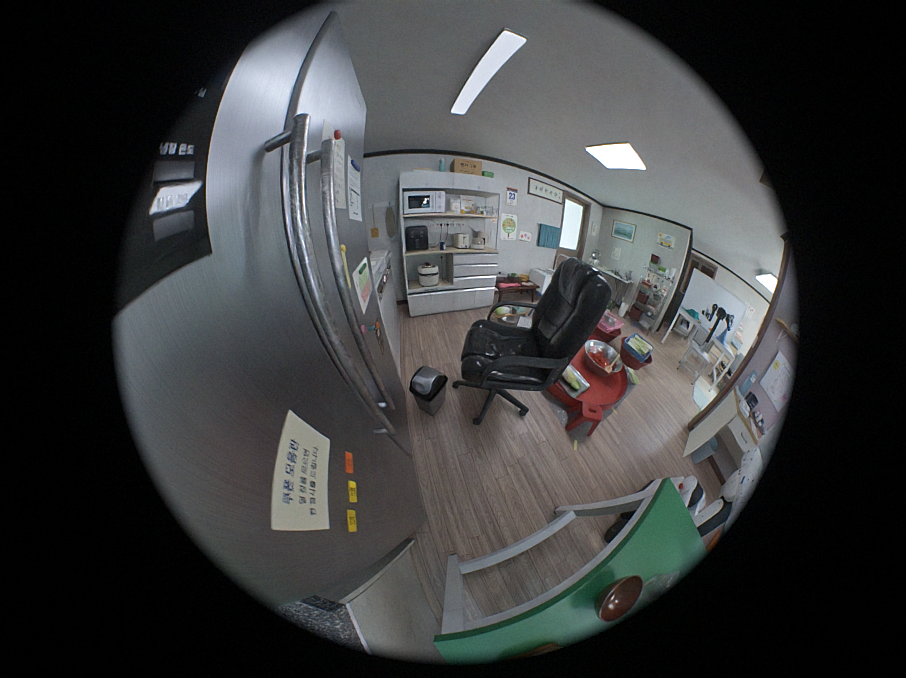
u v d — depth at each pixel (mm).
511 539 346
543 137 864
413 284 2153
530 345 1008
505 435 946
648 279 1795
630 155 457
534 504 513
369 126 714
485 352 905
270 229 101
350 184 338
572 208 2441
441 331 1964
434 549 314
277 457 66
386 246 2013
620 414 877
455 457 827
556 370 673
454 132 1020
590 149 715
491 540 358
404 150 1344
